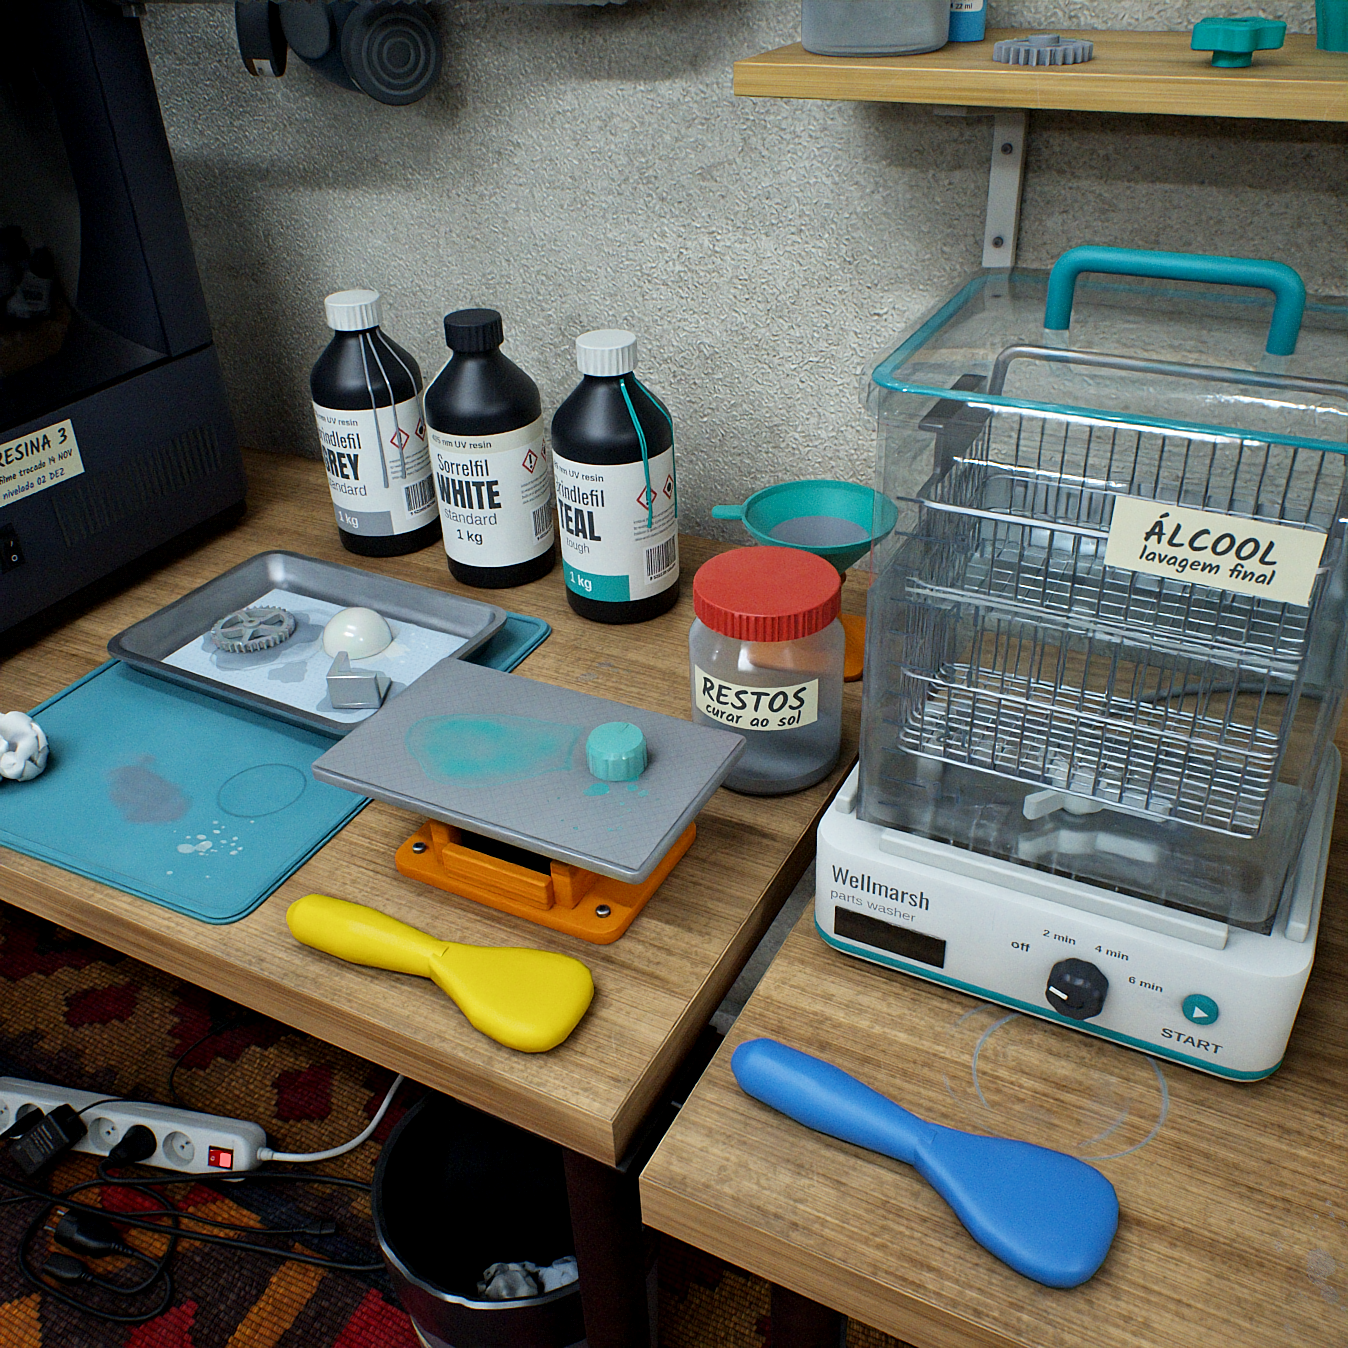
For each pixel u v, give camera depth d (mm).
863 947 657
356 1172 1430
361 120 1084
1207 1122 583
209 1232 1374
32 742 822
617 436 896
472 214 1080
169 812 797
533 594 1023
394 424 1028
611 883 718
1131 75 644
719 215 977
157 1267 1329
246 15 979
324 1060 1567
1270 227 808
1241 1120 583
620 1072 619
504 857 730
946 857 612
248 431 1341
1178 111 642
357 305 993
